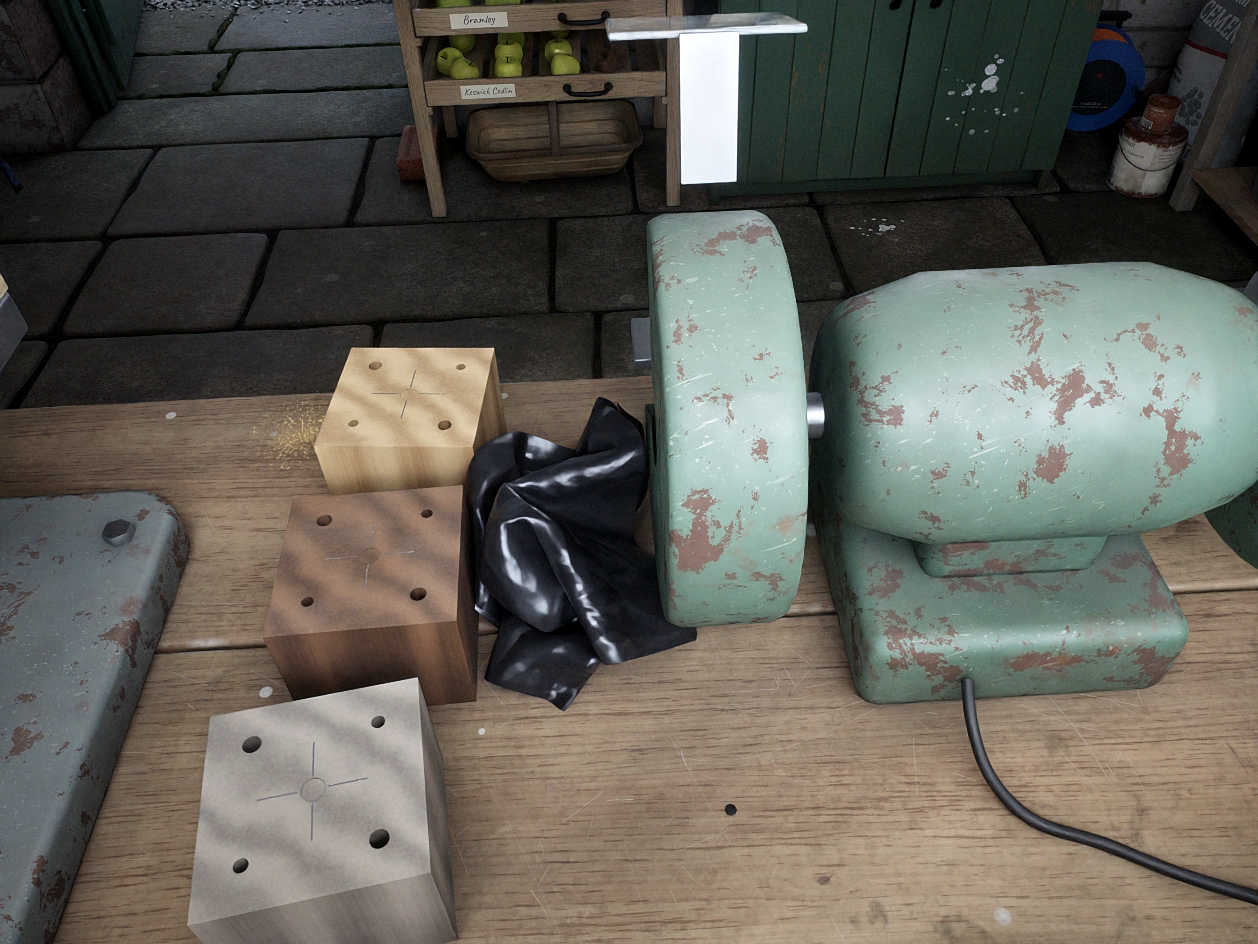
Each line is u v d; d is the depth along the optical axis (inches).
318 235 99.28
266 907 14.37
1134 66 103.09
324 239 98.68
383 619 18.07
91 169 110.55
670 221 16.09
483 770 18.86
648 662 20.55
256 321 88.88
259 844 15.05
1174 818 17.88
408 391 22.78
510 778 18.73
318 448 21.55
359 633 18.02
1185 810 17.99
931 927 16.61
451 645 18.54
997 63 92.33
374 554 19.22
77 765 17.69
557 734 19.38
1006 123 96.63
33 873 16.25
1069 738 19.08
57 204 105.03
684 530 14.70
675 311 14.54
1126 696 19.72
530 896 17.12
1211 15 100.54
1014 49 91.49
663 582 17.43
